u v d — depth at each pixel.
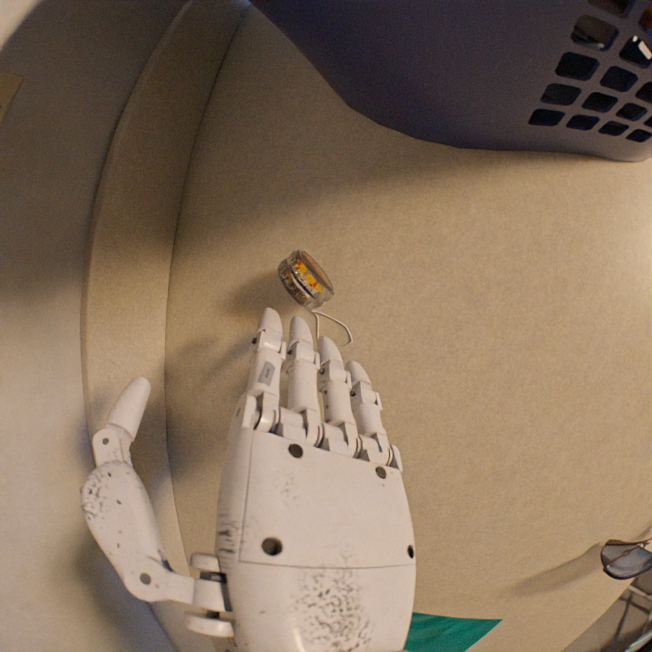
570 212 0.137
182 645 0.248
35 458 0.143
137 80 0.167
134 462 0.232
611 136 0.083
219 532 0.070
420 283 0.182
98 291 0.188
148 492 0.247
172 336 0.264
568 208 0.137
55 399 0.169
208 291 0.244
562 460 0.145
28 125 0.094
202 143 0.244
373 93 0.133
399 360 0.189
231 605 0.056
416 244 0.181
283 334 0.219
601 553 0.107
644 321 0.115
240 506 0.072
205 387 0.251
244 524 0.068
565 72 0.106
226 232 0.235
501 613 0.152
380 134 0.183
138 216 0.211
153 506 0.252
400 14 0.057
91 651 0.102
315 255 0.207
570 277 0.142
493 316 0.165
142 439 0.243
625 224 0.117
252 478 0.080
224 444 0.248
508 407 0.163
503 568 0.158
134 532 0.062
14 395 0.131
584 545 0.127
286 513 0.074
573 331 0.143
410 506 0.189
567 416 0.145
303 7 0.068
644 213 0.105
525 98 0.083
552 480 0.148
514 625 0.142
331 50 0.101
